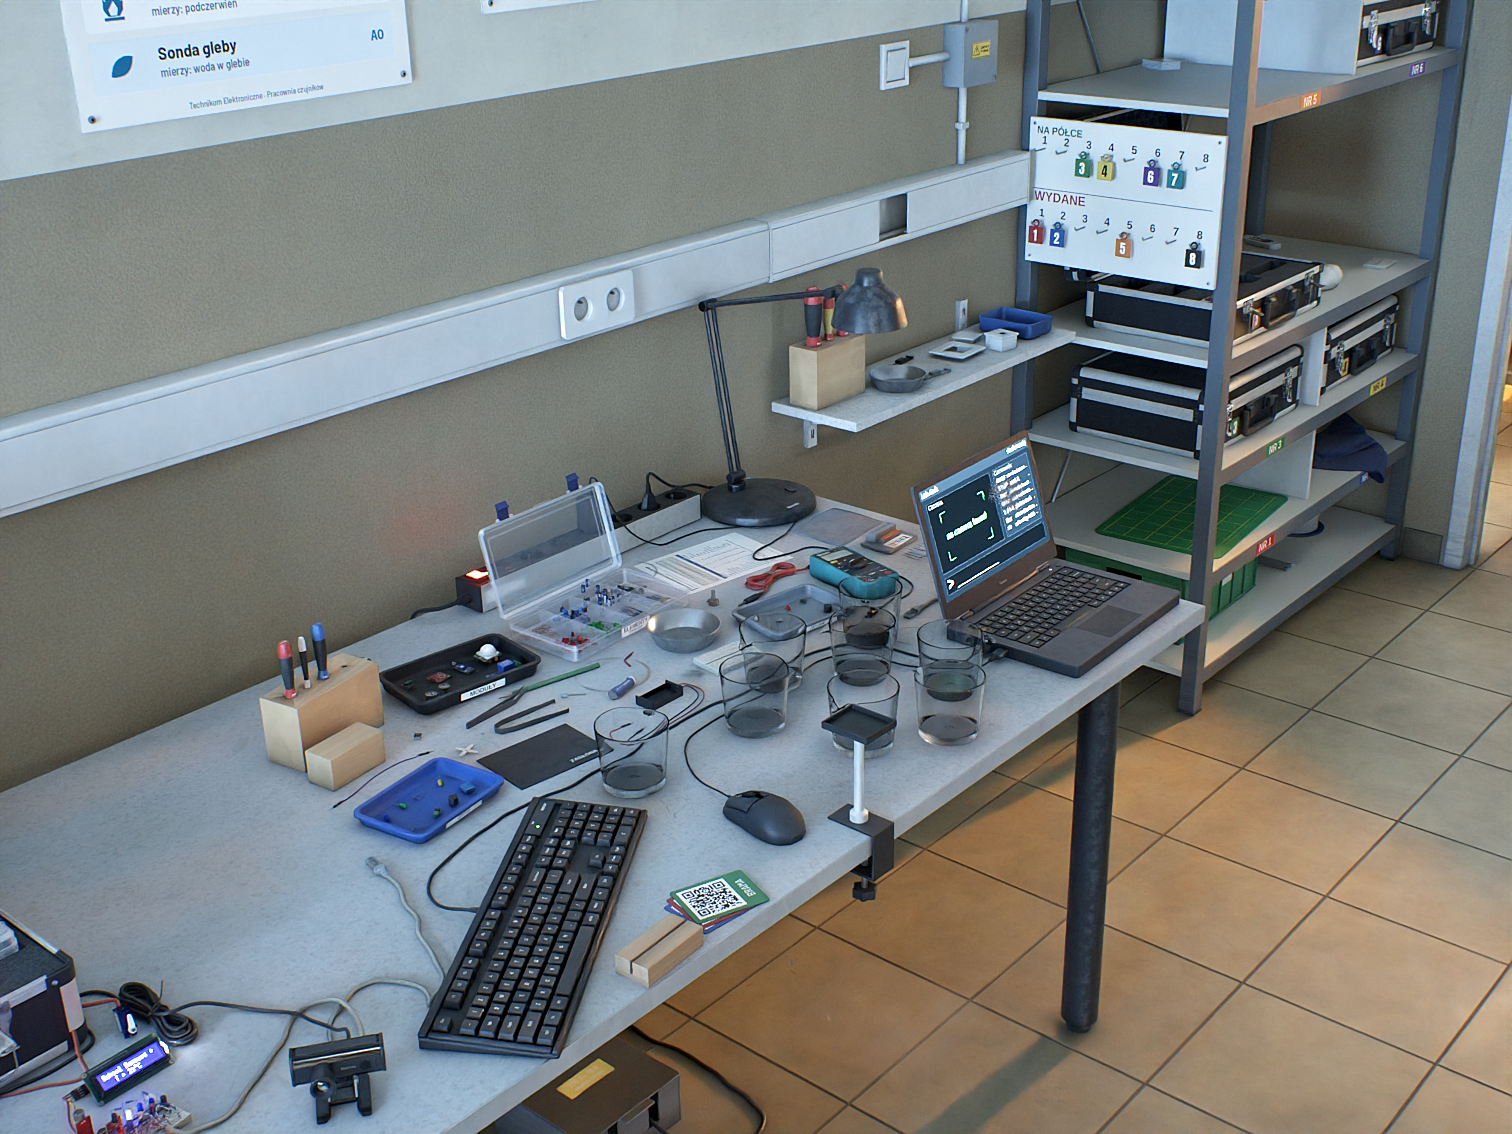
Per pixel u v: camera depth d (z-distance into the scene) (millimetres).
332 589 2557
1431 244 4259
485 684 2367
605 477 2943
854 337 3198
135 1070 1653
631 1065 2655
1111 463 4320
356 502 2552
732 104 2959
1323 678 3977
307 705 2170
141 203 2179
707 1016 2901
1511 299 4277
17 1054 1648
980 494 2576
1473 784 3536
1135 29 3904
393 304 2516
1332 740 3713
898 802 2099
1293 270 3824
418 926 1873
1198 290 3683
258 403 2317
